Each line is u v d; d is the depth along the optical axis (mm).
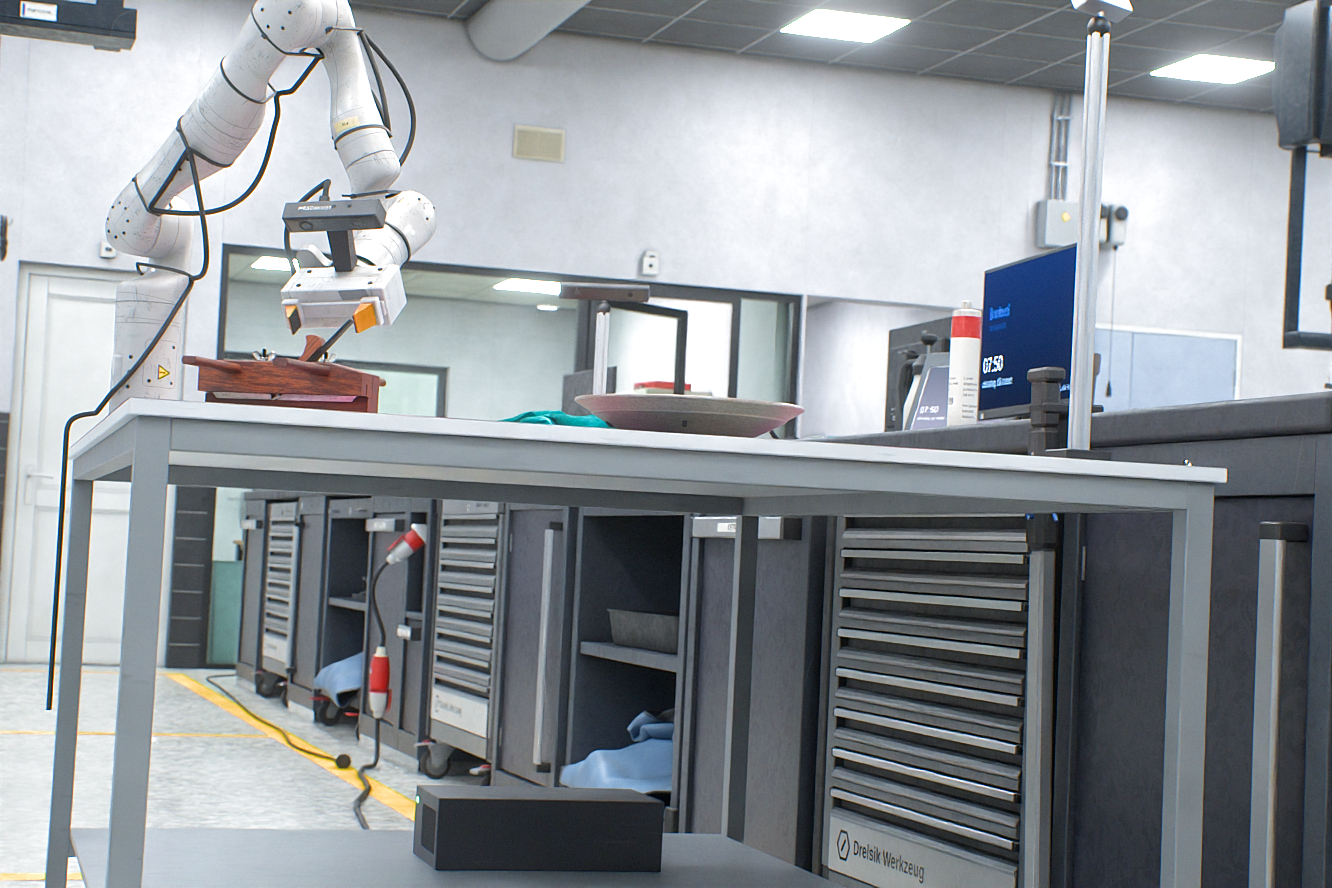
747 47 14054
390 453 2556
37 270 13074
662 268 14095
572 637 6035
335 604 9446
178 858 3807
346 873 3713
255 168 13371
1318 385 15440
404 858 3919
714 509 4453
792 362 14373
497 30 13263
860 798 4148
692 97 14174
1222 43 13445
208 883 3548
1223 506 3069
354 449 2545
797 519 4493
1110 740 3316
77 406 13146
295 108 13447
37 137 13018
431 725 7577
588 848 3864
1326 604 2818
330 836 4168
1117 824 3286
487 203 13776
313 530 9995
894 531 4091
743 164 14265
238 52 3119
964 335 4008
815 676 4430
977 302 14719
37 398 13066
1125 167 15049
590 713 6006
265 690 11178
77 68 13090
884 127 14551
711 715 4947
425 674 7690
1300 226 10785
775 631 4611
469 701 7064
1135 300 15053
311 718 9712
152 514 2485
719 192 14215
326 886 3565
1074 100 14949
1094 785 3353
